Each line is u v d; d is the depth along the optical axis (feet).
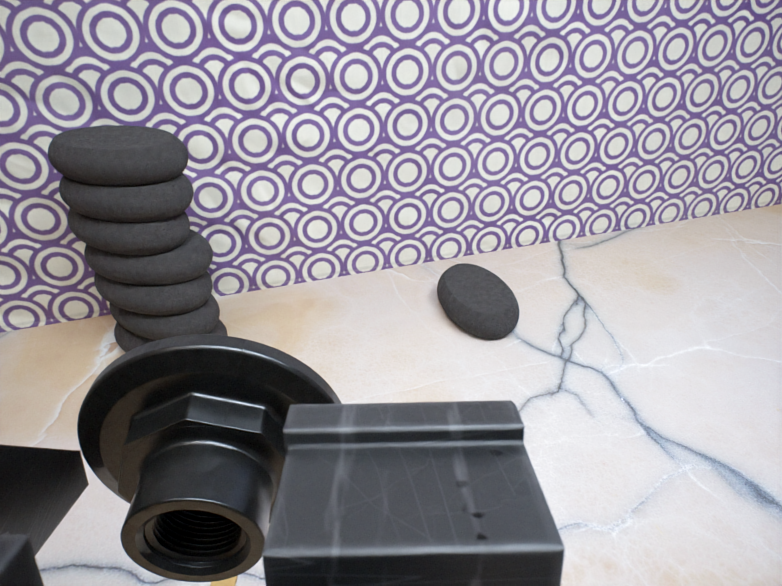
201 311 1.817
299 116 1.991
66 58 1.710
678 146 2.515
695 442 1.569
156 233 1.633
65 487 0.457
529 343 1.963
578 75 2.204
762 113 2.549
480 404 0.202
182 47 1.780
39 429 1.674
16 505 0.397
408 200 2.282
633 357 1.885
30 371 1.903
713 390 1.742
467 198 2.354
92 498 1.462
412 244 2.397
